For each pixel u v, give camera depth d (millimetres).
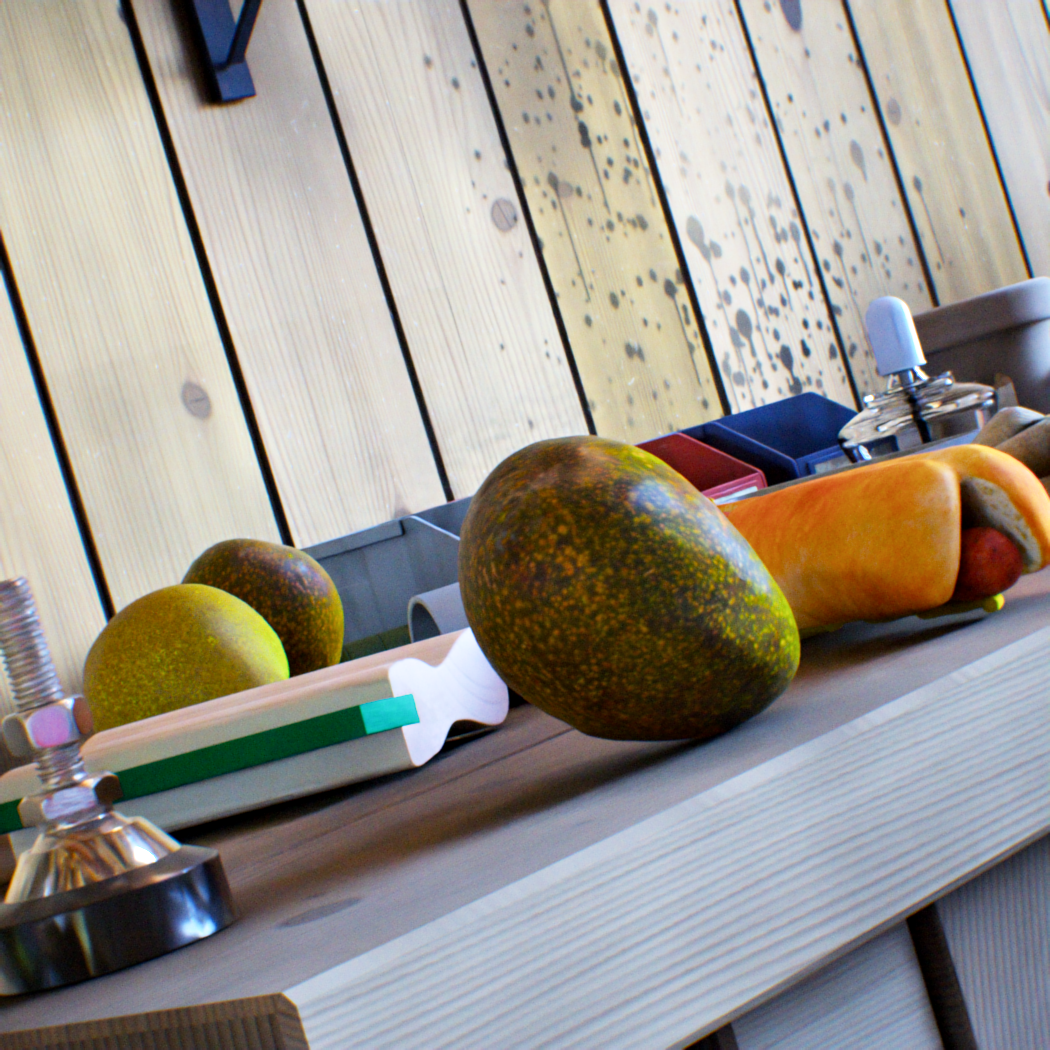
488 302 1801
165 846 686
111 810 691
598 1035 620
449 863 679
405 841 750
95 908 664
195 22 1655
